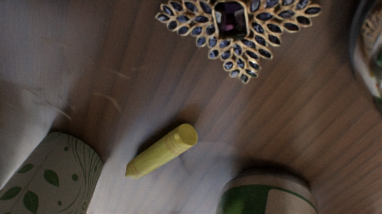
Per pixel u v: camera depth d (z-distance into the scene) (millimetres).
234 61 164
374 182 204
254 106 188
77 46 194
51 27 189
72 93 225
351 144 187
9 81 236
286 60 162
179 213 301
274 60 164
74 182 240
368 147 185
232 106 193
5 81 238
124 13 169
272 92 178
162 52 180
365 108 168
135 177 246
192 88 192
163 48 178
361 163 196
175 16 155
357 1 124
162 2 159
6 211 205
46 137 262
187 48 174
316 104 175
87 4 171
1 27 200
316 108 177
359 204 224
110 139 249
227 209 204
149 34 174
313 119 183
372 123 173
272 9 141
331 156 199
